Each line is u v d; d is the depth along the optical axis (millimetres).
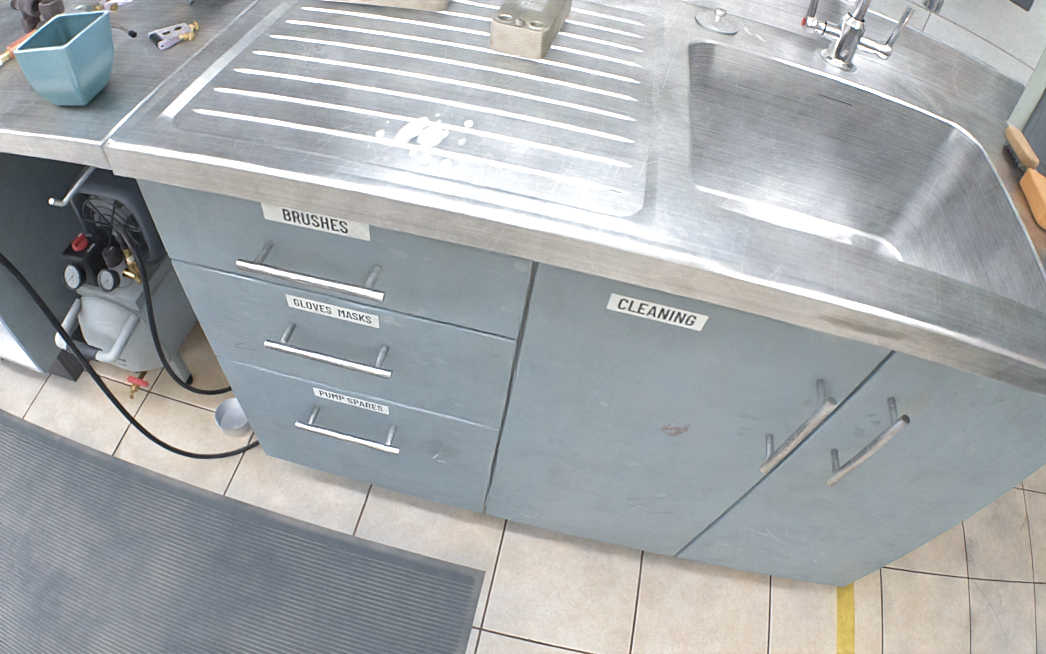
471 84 658
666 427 760
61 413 1285
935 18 766
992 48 758
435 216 534
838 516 857
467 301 651
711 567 1226
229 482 1243
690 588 1195
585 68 705
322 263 655
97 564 1090
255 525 1189
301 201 555
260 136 575
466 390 796
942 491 742
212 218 634
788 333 577
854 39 766
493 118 624
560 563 1209
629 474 883
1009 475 677
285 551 1166
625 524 1037
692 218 547
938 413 615
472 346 715
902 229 926
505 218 521
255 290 725
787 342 587
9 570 1042
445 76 668
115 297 1101
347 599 1122
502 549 1217
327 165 545
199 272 722
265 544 1170
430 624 1110
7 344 1237
